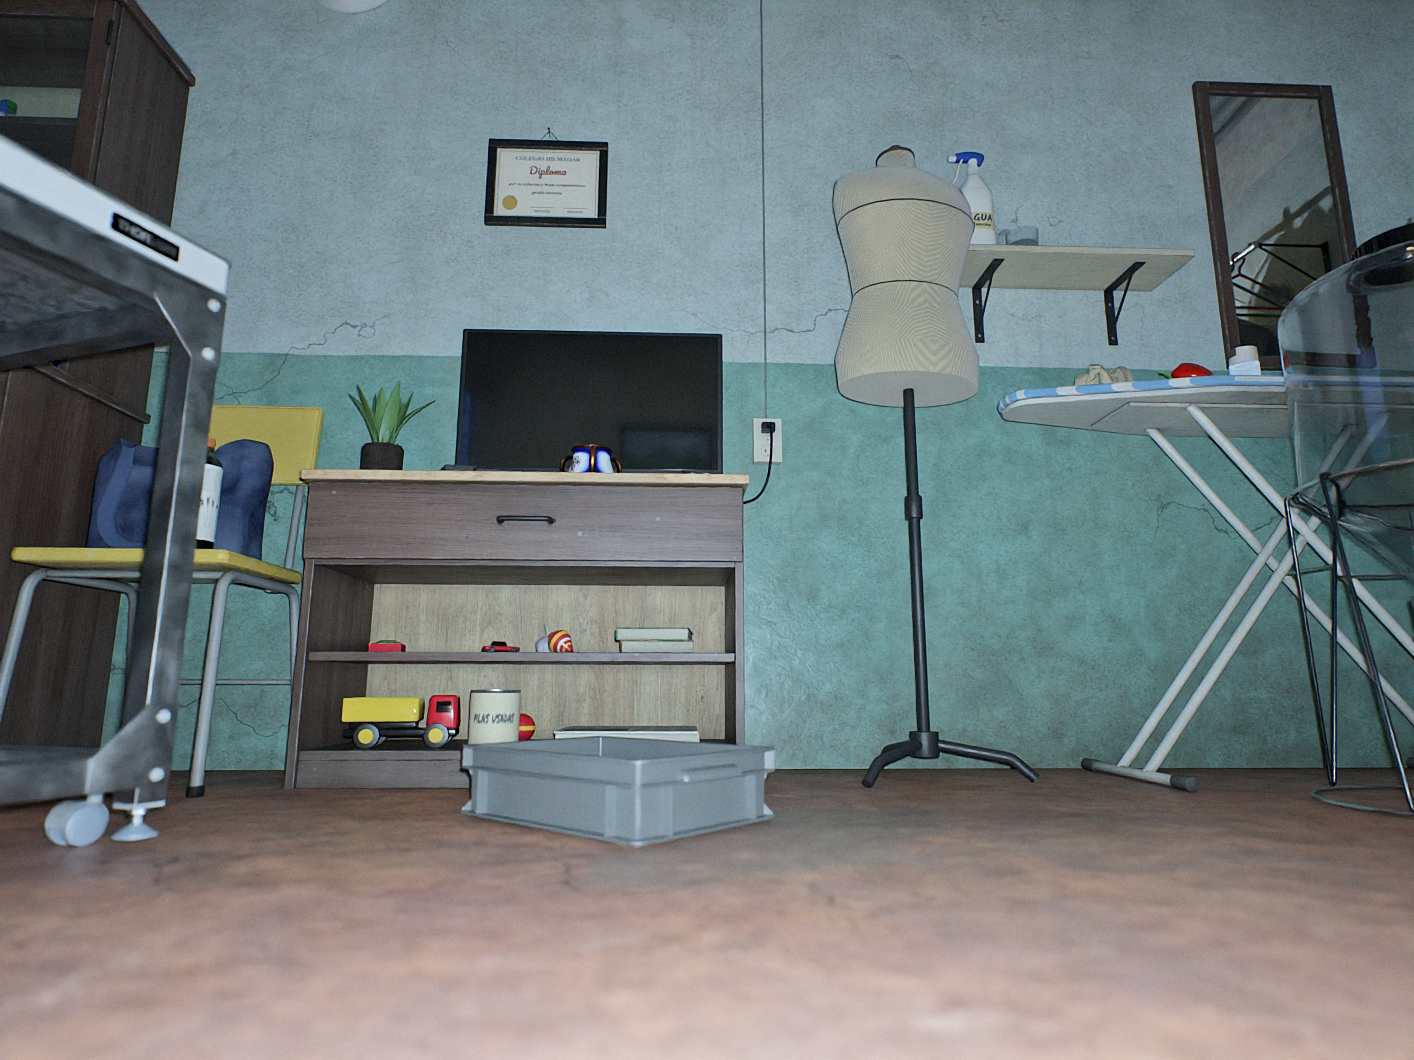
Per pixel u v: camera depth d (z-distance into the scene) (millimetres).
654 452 1899
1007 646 2006
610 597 1977
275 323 2080
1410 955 614
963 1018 499
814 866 910
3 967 584
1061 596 2037
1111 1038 471
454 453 2036
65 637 1758
